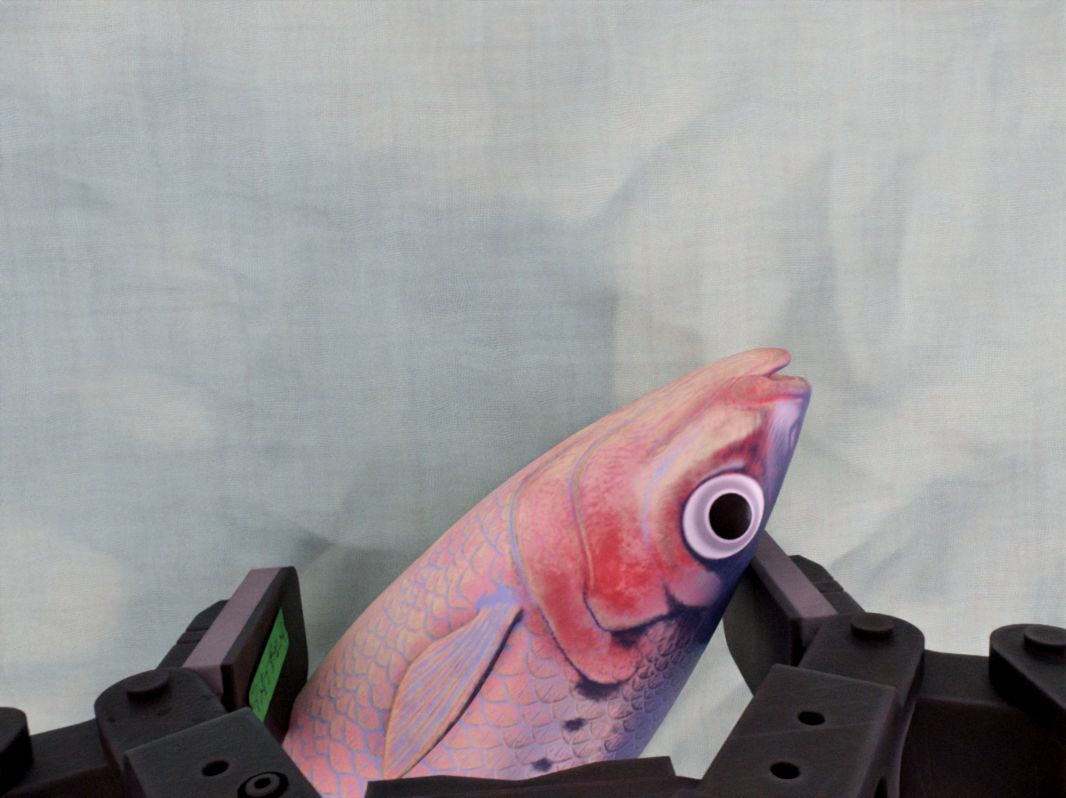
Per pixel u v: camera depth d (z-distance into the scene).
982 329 0.162
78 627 0.164
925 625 0.165
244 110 0.160
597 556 0.127
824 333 0.162
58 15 0.159
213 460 0.163
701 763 0.166
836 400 0.163
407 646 0.130
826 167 0.161
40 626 0.164
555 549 0.127
